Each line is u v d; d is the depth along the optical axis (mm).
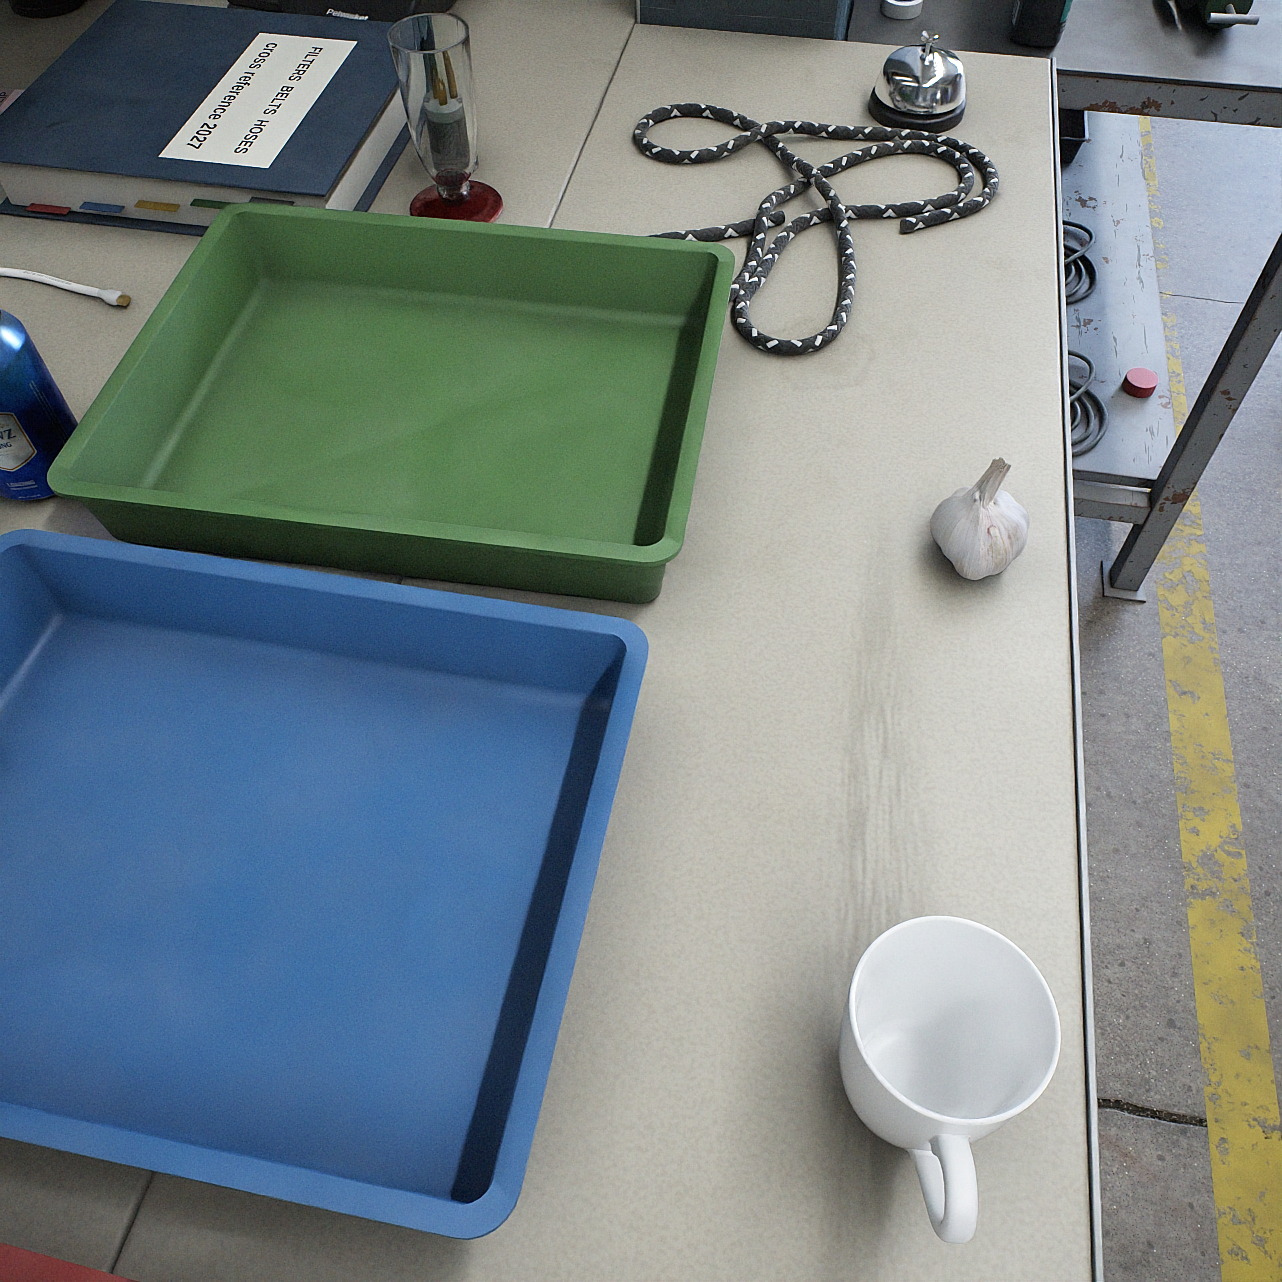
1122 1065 1452
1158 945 1546
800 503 717
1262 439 2131
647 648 576
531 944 542
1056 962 538
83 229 901
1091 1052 513
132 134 884
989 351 803
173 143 876
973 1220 399
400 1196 425
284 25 989
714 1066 511
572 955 480
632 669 569
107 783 596
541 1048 457
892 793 593
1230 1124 1408
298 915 551
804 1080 507
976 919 551
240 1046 514
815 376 789
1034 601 668
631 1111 500
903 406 770
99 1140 438
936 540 679
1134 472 1775
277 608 620
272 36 976
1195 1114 1416
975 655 645
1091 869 1614
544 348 803
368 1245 469
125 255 880
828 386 783
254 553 684
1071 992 529
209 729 616
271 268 842
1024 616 662
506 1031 517
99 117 900
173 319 746
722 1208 476
